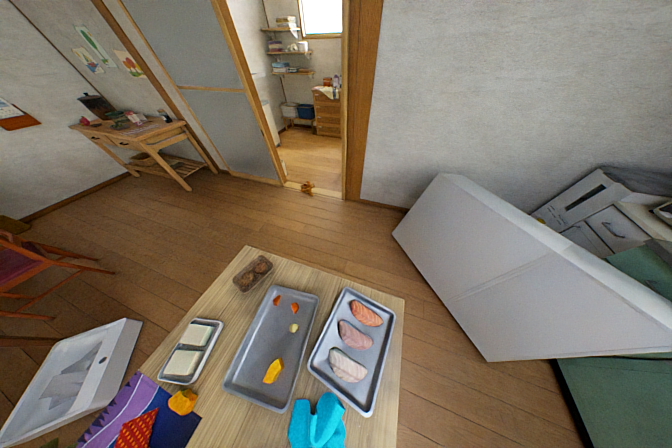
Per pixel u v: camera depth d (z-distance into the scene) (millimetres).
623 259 846
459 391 989
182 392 423
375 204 2107
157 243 1782
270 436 384
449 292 1185
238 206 2170
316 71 3204
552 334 757
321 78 3264
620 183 984
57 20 1665
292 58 3177
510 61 912
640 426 687
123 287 1460
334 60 2986
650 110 879
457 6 839
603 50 795
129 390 439
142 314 1308
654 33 725
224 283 634
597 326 649
